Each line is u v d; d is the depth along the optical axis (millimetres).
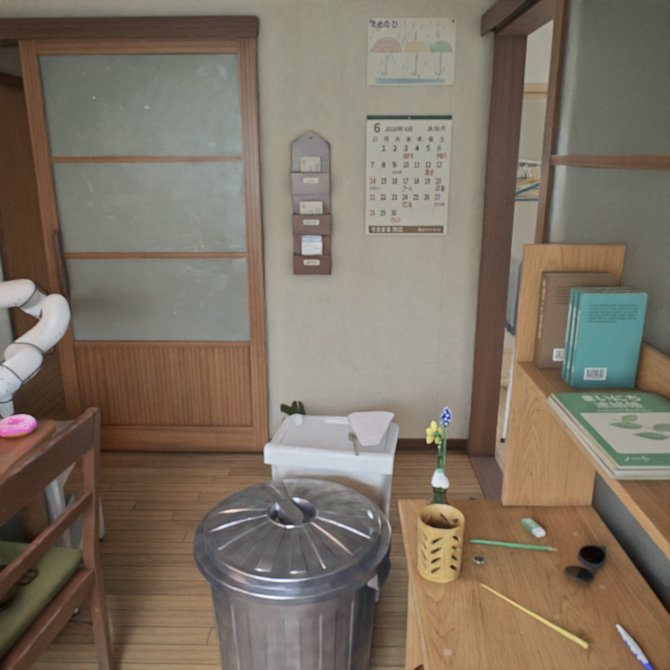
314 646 1410
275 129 2732
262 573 1358
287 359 3036
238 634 1436
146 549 2362
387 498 1964
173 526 2509
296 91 2686
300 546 1420
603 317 1071
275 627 1383
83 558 1640
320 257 2829
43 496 1839
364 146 2747
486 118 2707
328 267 2841
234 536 1467
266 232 2861
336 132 2732
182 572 2231
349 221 2842
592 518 1303
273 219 2844
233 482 2847
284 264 2903
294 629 1381
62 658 1845
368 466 1879
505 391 3936
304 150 2746
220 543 1454
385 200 2806
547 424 1295
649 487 777
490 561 1166
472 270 2899
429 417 3114
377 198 2804
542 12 2120
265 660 1421
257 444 3117
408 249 2875
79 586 1574
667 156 1127
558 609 1042
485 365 2947
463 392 3073
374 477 1899
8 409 1993
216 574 1392
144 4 2596
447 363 3031
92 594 1669
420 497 2719
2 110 4251
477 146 2741
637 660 934
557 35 1696
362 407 3103
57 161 2741
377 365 3039
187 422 3100
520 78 2585
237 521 1520
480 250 2851
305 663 1421
